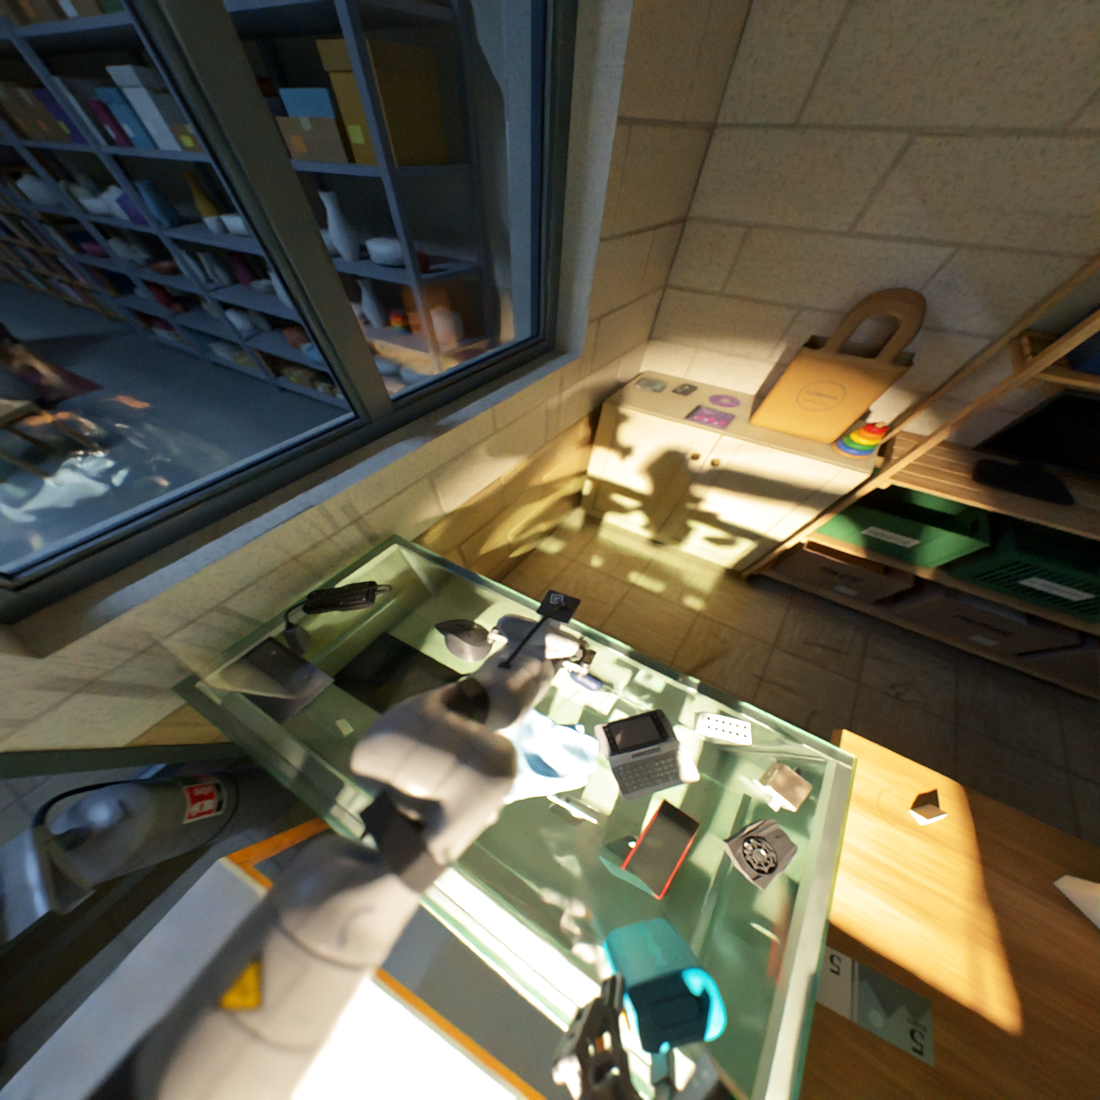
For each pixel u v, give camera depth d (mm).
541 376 1023
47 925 1013
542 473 1424
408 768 216
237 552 594
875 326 1114
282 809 1151
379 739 227
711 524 1647
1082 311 904
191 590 570
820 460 1165
